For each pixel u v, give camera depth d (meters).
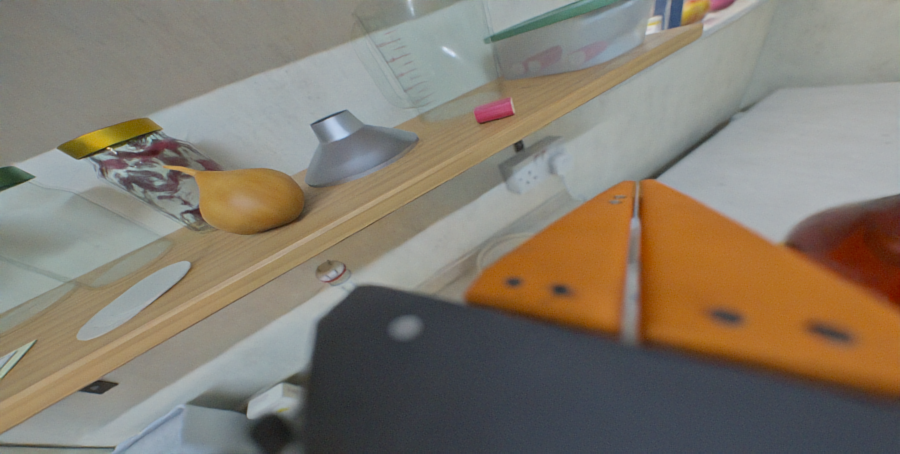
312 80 0.317
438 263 0.578
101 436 0.384
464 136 0.244
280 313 0.440
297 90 0.314
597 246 0.076
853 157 0.579
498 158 0.526
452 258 0.595
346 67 0.329
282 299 0.429
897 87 0.711
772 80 0.945
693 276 0.057
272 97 0.305
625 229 0.086
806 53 0.851
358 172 0.244
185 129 0.281
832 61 0.828
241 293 0.173
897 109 0.649
